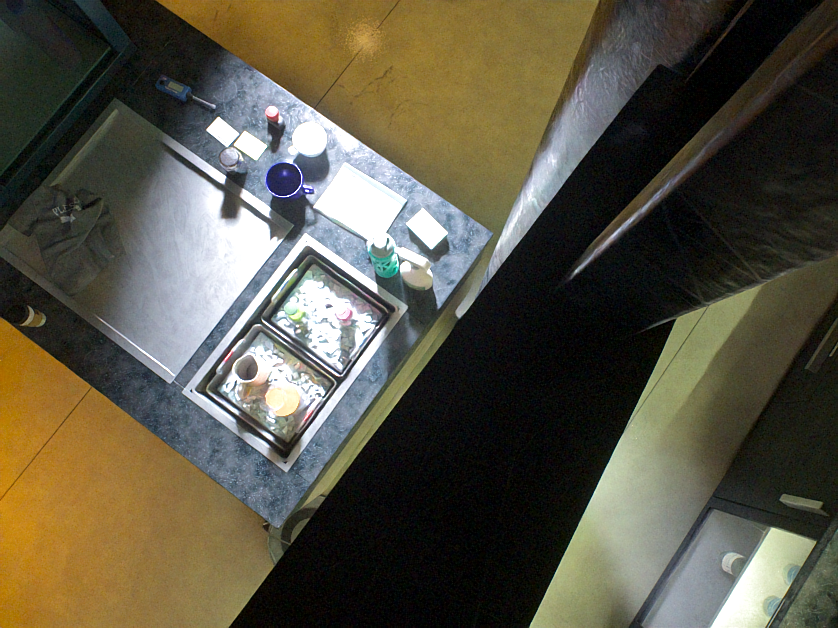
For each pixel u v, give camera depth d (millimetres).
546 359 198
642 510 2603
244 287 1845
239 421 1839
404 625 153
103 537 2612
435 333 2410
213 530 2611
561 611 2546
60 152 1920
